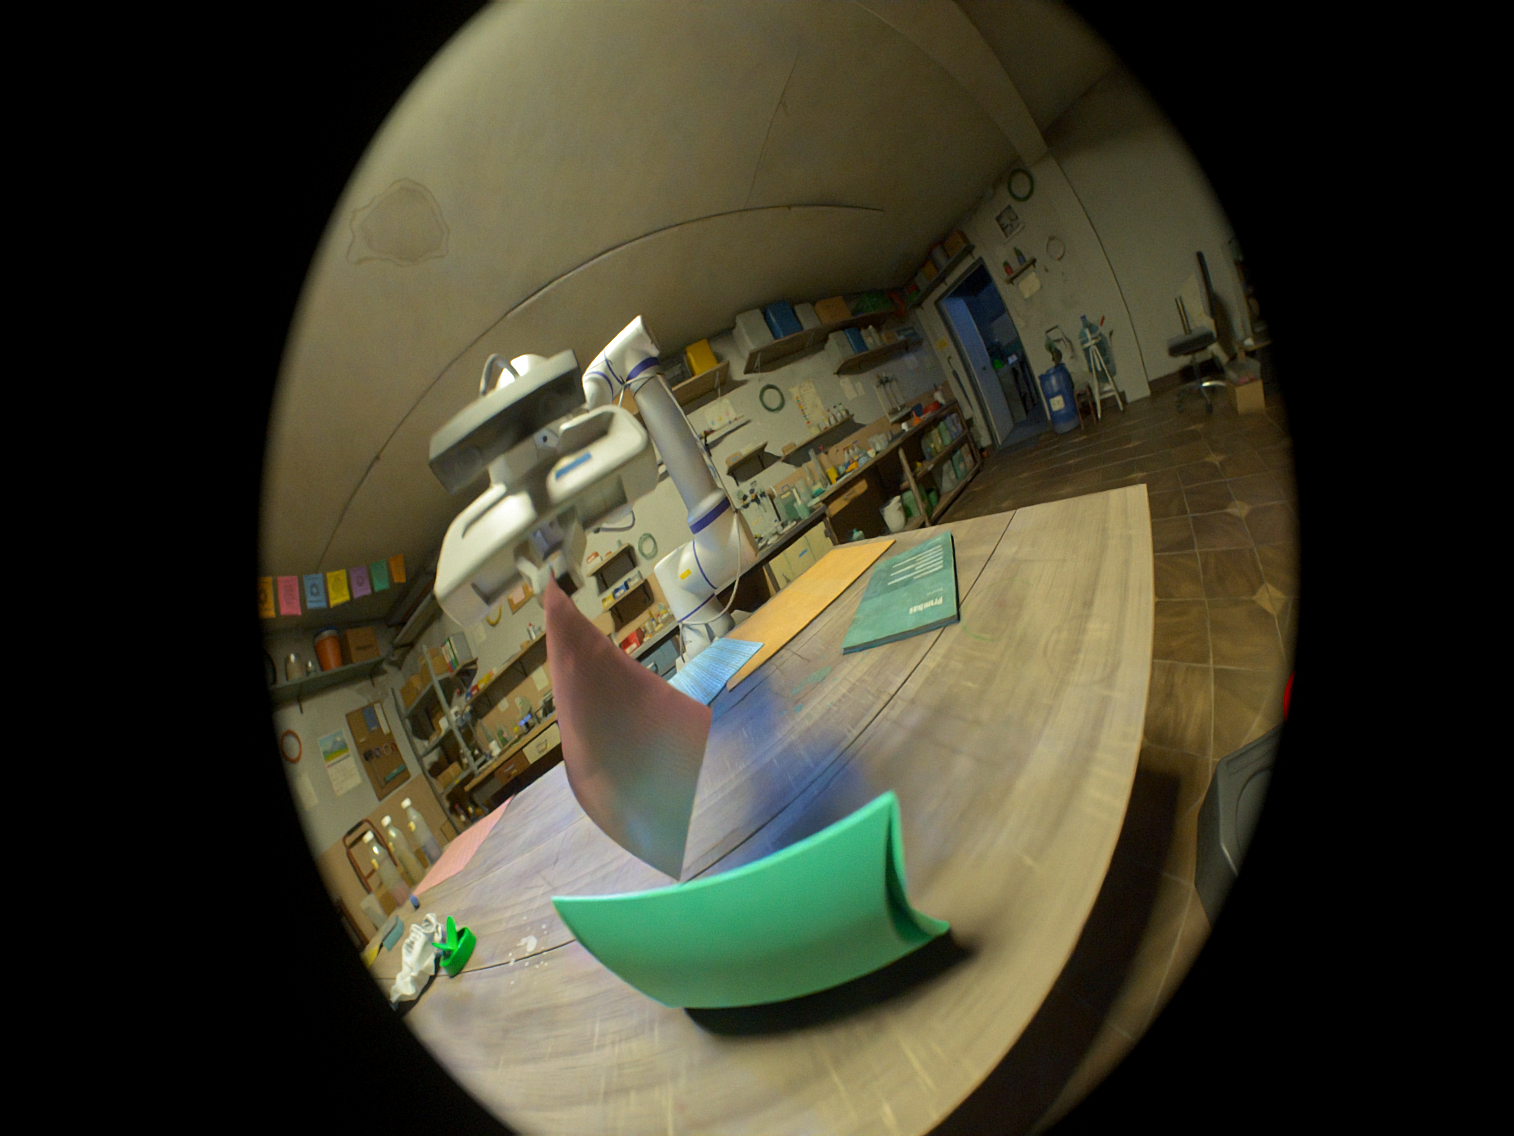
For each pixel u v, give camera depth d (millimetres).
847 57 533
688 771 113
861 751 196
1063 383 1872
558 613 122
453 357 739
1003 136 943
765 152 1010
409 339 437
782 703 324
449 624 1485
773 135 920
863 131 1007
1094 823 53
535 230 673
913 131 1020
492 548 125
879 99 785
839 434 2850
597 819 112
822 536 2003
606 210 859
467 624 120
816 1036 52
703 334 2351
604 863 203
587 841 245
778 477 2608
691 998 58
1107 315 1203
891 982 62
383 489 659
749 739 296
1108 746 68
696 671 622
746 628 683
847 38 433
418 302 386
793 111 807
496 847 288
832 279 2595
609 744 109
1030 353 2290
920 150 1190
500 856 257
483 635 1634
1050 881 53
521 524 138
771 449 2597
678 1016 69
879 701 230
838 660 331
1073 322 1634
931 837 110
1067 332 1752
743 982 55
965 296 4129
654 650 1607
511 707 1696
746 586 2471
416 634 1293
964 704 166
